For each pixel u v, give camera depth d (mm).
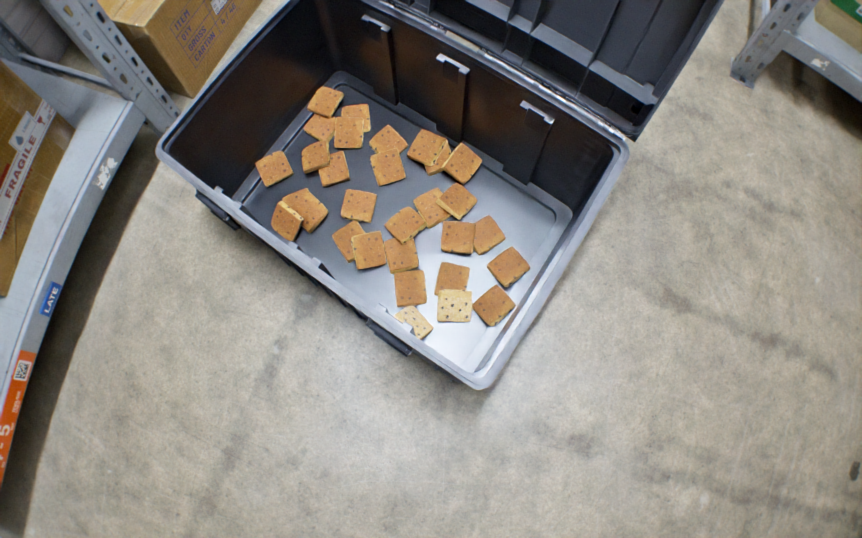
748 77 1023
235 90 774
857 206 955
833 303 900
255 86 815
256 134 904
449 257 931
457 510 827
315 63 933
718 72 1034
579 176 826
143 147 999
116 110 799
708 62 1041
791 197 959
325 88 991
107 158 791
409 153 956
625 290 916
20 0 854
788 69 1044
